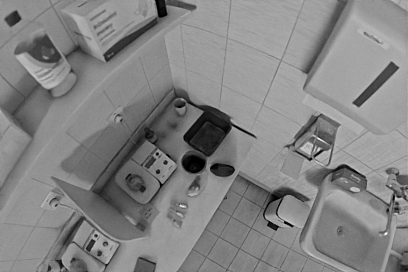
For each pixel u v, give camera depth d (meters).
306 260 1.334
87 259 0.648
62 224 0.709
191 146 0.952
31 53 0.243
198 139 0.984
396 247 1.276
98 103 0.627
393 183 0.529
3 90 0.302
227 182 0.892
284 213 1.171
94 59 0.405
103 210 0.660
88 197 0.669
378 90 0.312
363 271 0.647
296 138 0.820
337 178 0.744
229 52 0.642
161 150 0.962
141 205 0.845
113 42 0.380
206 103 1.019
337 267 0.625
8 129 0.252
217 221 1.504
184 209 0.840
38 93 0.368
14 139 0.271
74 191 0.598
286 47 0.499
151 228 0.802
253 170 1.411
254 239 1.434
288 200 1.207
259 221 1.496
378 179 0.661
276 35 0.485
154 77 0.852
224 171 0.862
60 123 0.328
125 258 0.739
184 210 0.838
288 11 0.404
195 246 1.418
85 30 0.321
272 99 0.717
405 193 0.499
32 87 0.373
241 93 0.795
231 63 0.683
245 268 1.335
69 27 0.351
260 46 0.550
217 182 0.892
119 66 0.391
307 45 0.453
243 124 0.984
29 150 0.303
